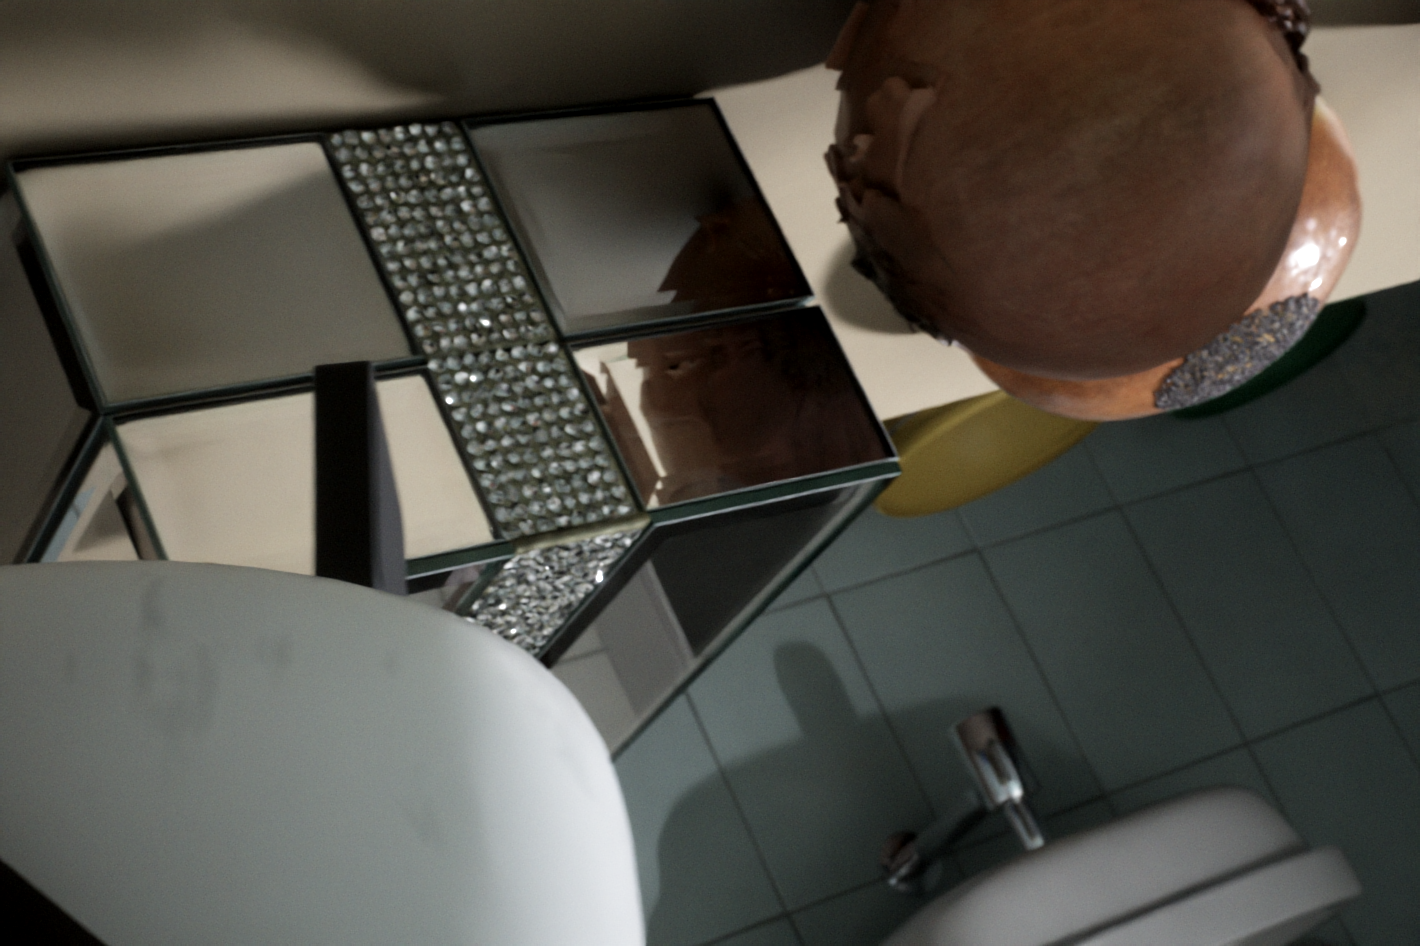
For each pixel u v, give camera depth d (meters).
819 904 2.575
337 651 0.157
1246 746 2.859
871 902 2.597
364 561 0.175
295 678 0.154
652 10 0.390
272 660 0.155
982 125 0.370
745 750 2.629
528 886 0.154
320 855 0.147
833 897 2.587
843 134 0.395
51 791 0.146
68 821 0.144
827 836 2.616
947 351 0.577
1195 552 2.966
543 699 0.166
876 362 0.563
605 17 0.385
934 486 2.794
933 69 0.375
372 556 0.175
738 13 0.402
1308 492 3.072
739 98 0.427
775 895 2.563
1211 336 0.395
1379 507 3.101
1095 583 2.892
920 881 2.620
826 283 0.512
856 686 2.714
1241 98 0.371
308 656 0.156
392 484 0.192
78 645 0.153
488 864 0.153
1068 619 2.855
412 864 0.149
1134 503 2.971
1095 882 2.253
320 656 0.156
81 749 0.147
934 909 2.257
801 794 2.628
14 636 0.153
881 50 0.385
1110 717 2.812
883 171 0.383
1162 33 0.368
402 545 0.196
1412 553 3.085
